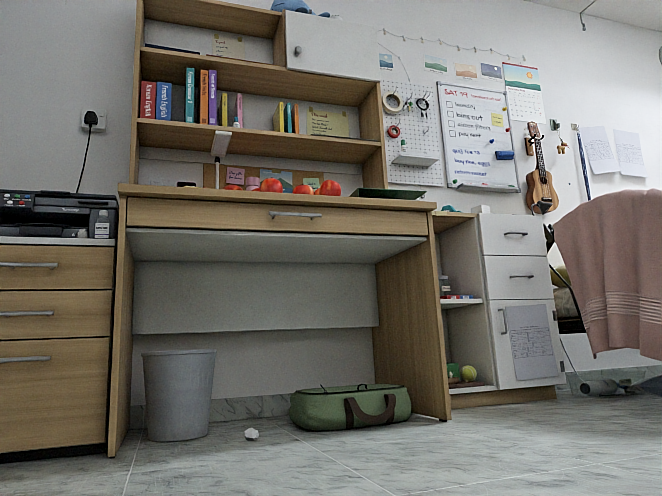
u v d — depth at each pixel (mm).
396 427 1529
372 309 2089
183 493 902
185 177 2053
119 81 2053
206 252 1733
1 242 1335
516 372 1966
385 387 1658
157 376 1490
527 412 1711
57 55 1994
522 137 2715
